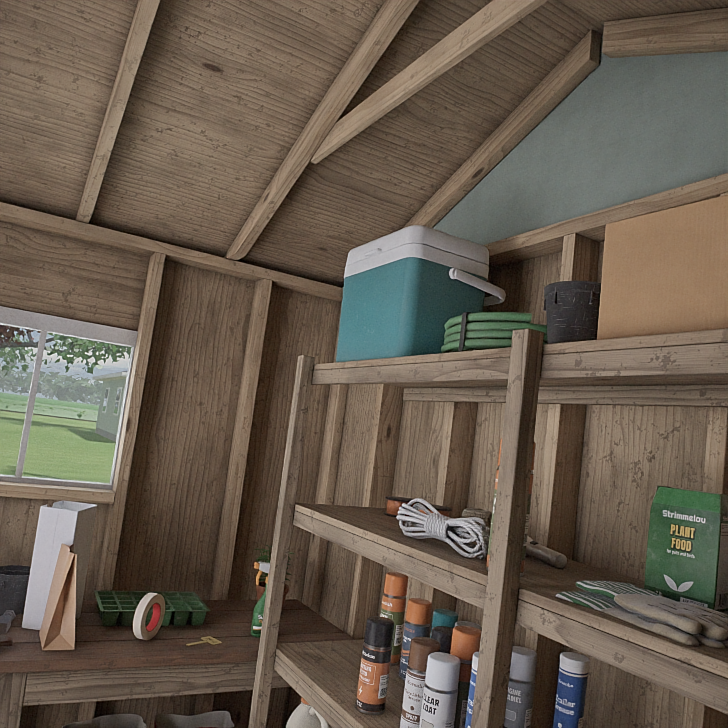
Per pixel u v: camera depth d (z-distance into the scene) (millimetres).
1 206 1973
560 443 1467
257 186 2075
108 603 1923
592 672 1373
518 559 1011
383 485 2157
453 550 1307
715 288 847
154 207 2121
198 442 2352
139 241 2184
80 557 1825
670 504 1065
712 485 1126
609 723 1314
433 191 2167
